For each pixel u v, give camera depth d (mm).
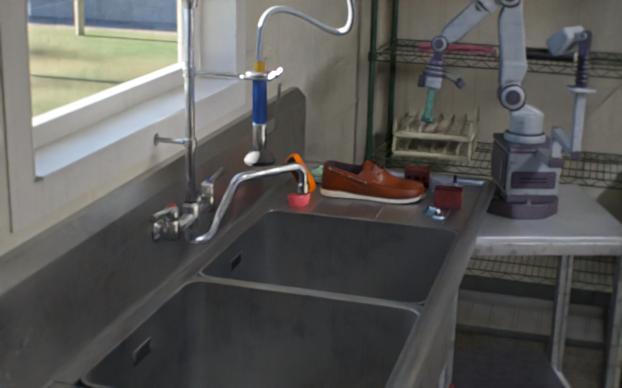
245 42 2686
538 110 2965
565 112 4193
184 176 2255
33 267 1673
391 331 2138
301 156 3161
